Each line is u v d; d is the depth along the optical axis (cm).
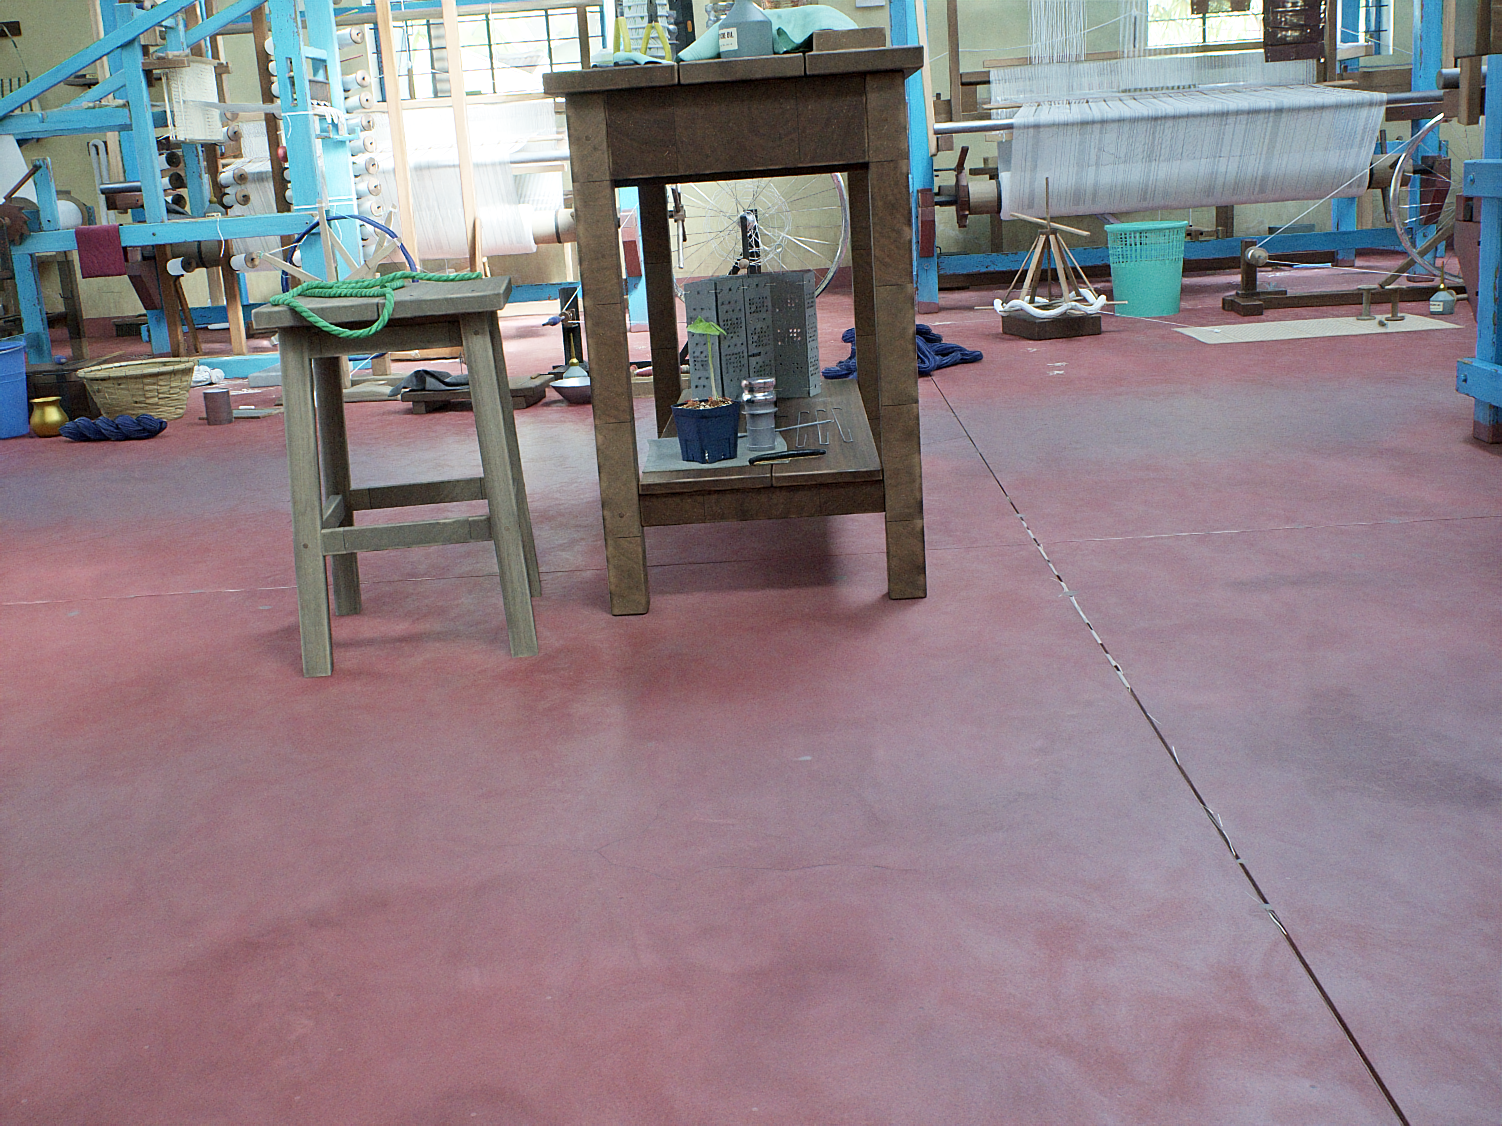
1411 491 281.8
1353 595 222.2
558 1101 113.7
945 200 627.6
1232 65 681.8
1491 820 148.3
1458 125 788.9
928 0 781.7
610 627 232.0
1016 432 366.8
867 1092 112.2
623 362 228.2
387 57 577.7
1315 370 428.9
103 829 169.4
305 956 138.0
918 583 234.9
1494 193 299.4
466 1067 118.9
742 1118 110.2
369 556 287.7
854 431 263.3
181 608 260.0
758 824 159.2
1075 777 165.4
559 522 305.0
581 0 658.9
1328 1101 107.3
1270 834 148.7
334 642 234.1
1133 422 369.3
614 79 216.5
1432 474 294.1
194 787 179.8
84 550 309.8
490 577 266.2
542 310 749.9
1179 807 156.2
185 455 418.2
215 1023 127.7
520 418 441.6
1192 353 478.5
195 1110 115.6
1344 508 272.8
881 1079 113.7
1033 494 300.6
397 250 631.5
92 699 214.8
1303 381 411.7
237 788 178.6
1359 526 259.9
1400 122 789.3
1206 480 302.3
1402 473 296.7
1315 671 192.3
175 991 133.4
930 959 130.2
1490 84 306.0
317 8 562.2
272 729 197.7
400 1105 114.5
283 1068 120.5
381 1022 126.2
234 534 314.8
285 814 170.2
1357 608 216.1
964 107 690.3
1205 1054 113.9
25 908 151.3
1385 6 783.0
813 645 216.6
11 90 796.2
